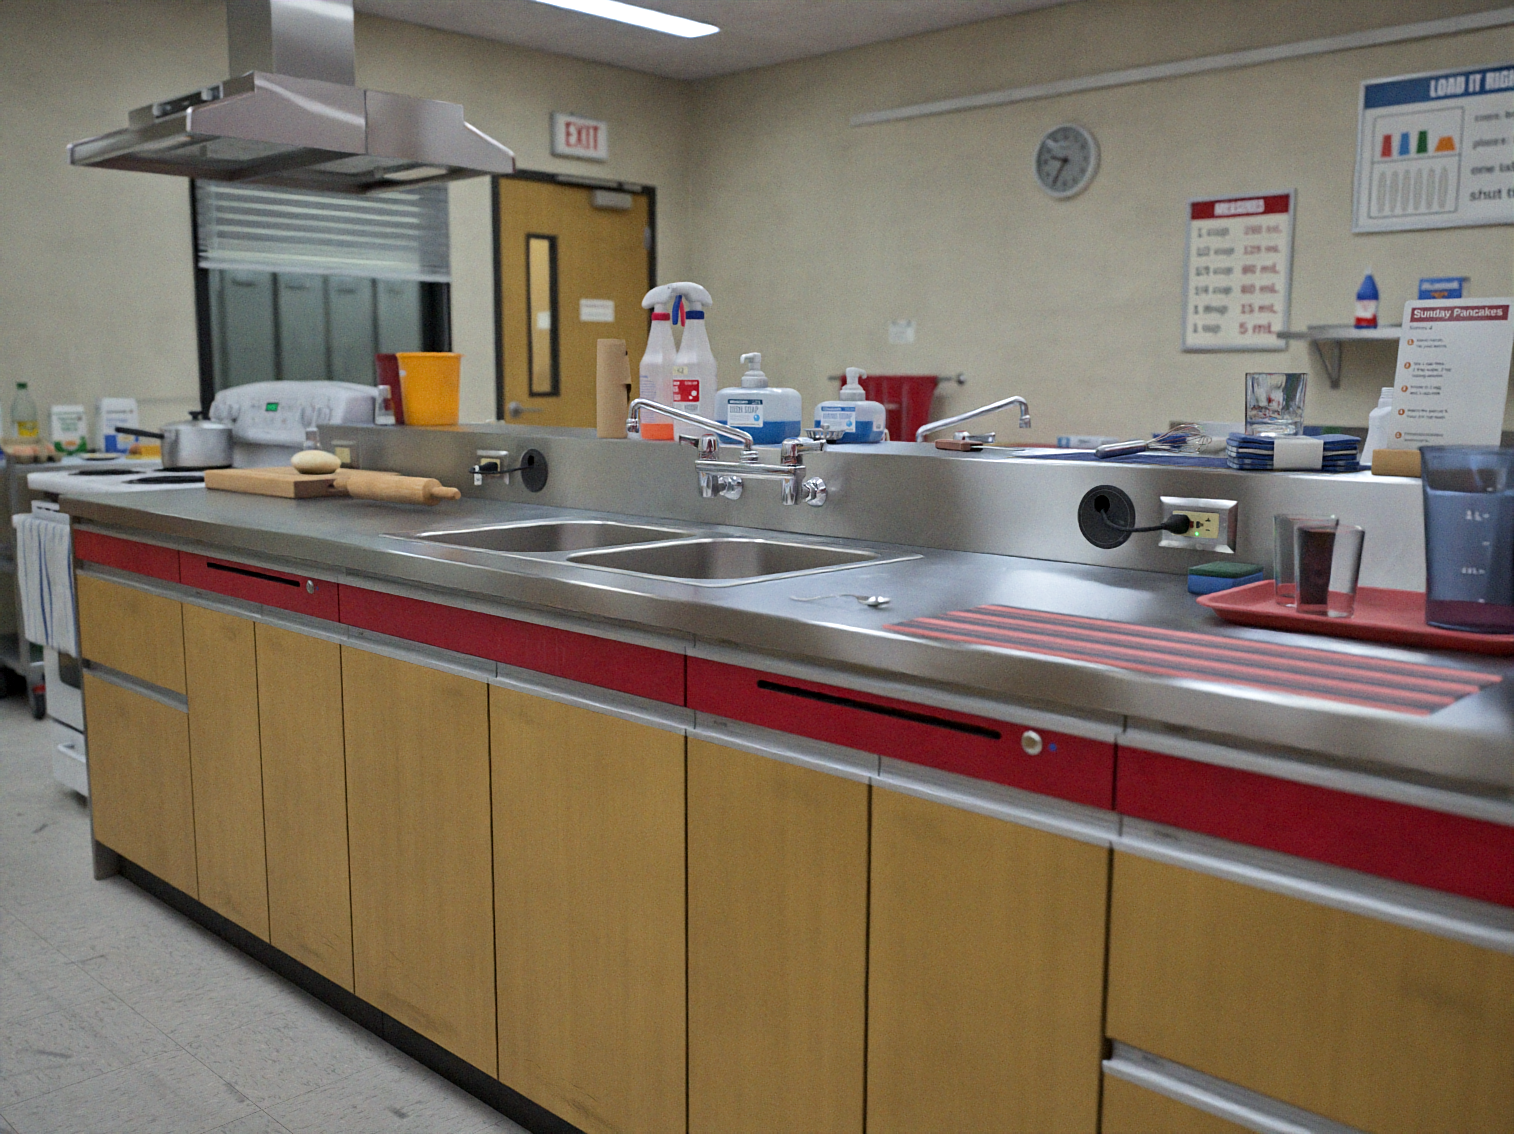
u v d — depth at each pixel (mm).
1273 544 1838
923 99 6382
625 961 1895
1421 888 1159
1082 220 5878
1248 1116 1274
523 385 6849
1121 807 1333
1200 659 1342
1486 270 4810
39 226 5189
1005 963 1448
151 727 2954
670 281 7466
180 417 5644
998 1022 1462
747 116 7155
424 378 3447
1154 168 5628
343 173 4182
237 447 4120
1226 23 5360
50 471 4734
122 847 3140
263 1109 2261
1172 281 5623
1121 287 5783
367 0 5821
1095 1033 1379
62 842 3547
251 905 2699
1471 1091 1132
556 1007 2019
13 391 5183
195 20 5523
